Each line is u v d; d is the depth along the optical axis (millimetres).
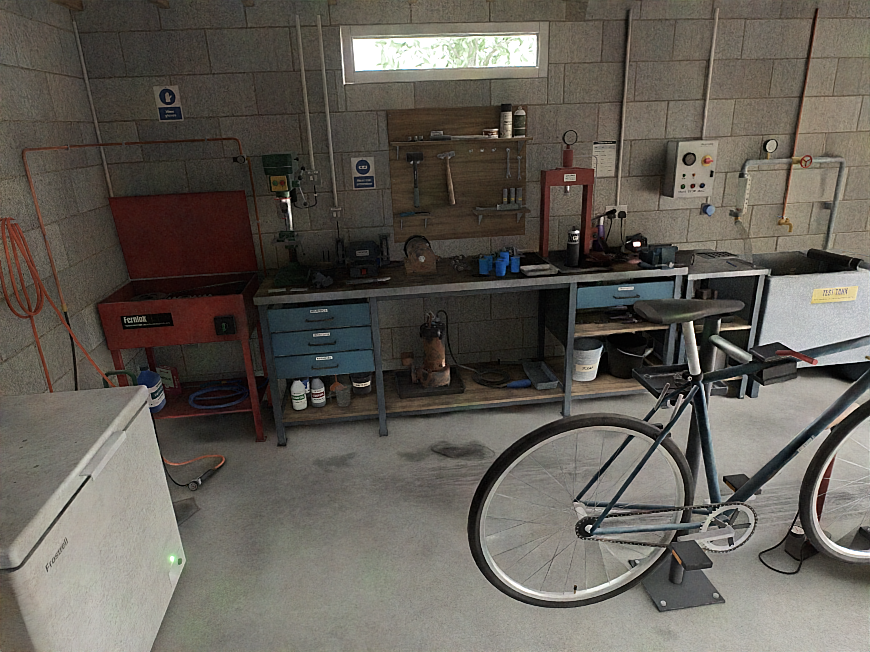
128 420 1886
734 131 3560
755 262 3850
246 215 3280
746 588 2126
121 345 2985
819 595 2079
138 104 3090
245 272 3476
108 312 2918
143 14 2951
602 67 3329
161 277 3423
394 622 2046
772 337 3405
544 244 3434
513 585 1689
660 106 3449
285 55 3100
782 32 3389
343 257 3315
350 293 2964
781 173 3693
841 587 2109
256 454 3151
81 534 1545
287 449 3189
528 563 2297
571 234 3160
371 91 3219
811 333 3431
